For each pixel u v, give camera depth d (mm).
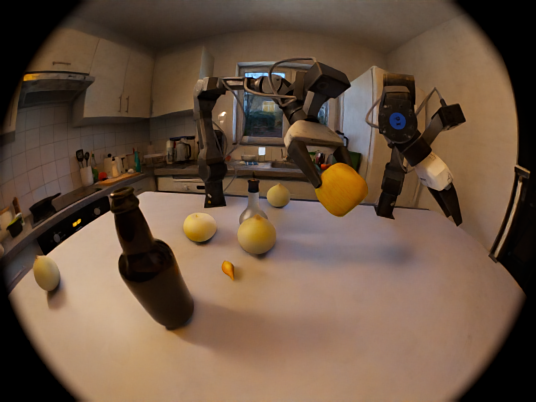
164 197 589
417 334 105
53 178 406
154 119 1544
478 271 132
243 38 1148
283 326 170
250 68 1414
